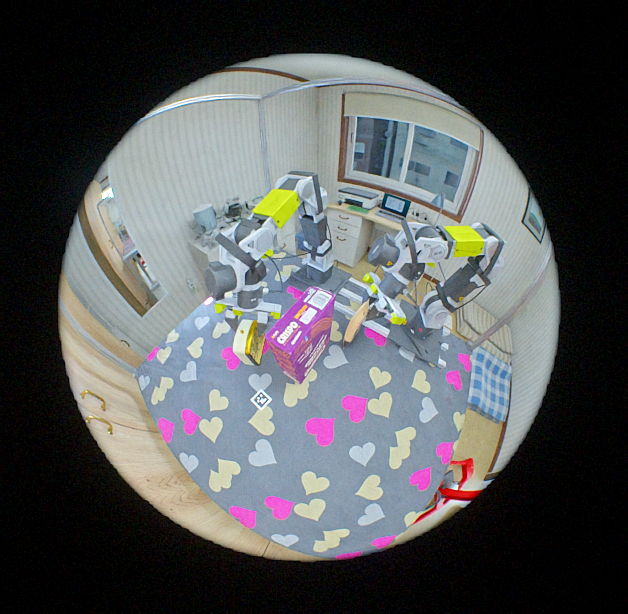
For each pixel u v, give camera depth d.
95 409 0.119
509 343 1.035
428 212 1.381
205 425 0.334
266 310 0.378
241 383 0.422
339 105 0.984
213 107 0.501
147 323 1.012
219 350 0.483
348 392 0.410
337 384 0.426
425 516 0.307
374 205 1.560
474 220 1.054
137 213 0.613
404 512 0.163
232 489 0.229
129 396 0.330
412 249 0.256
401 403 0.379
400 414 0.359
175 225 0.916
